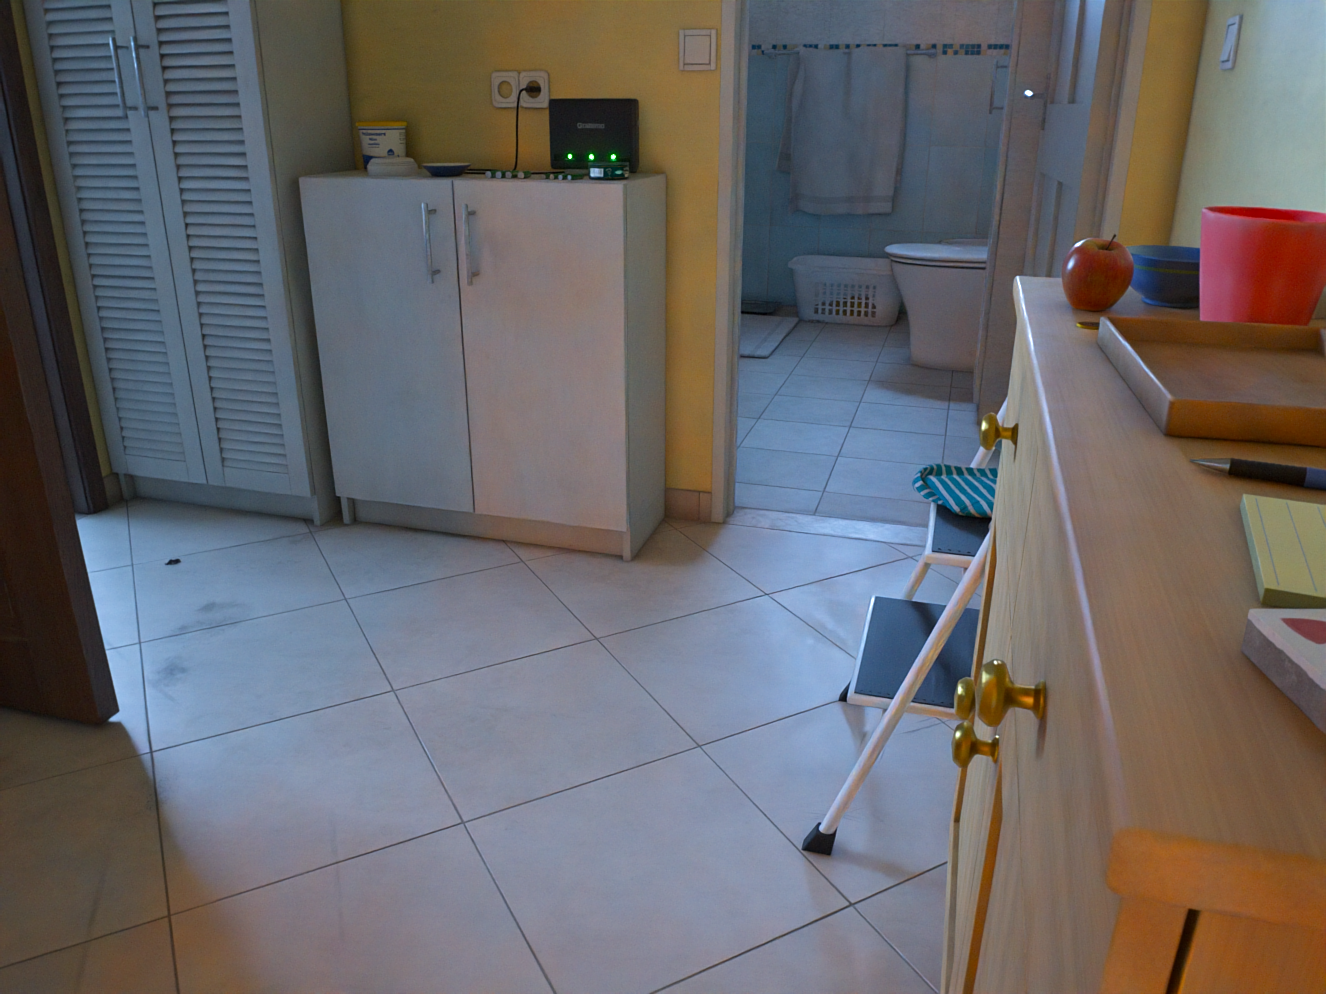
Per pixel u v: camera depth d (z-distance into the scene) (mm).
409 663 1889
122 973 1202
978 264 3751
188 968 1211
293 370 2331
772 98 4868
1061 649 453
